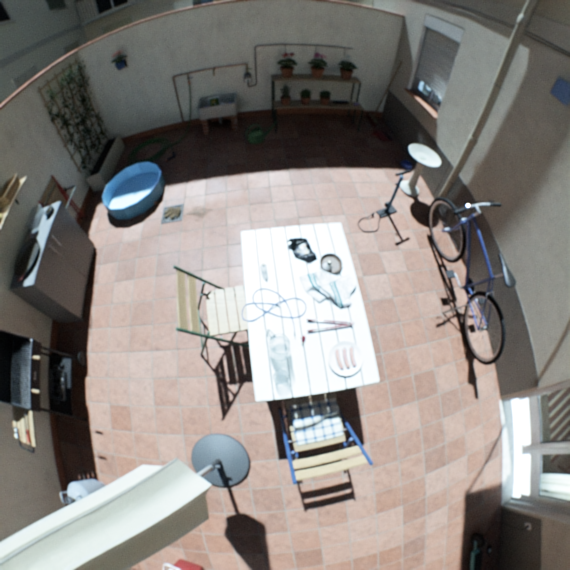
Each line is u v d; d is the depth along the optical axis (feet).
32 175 5.648
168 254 8.669
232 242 8.864
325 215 9.389
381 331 7.645
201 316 7.781
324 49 8.889
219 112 10.495
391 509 5.283
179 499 2.268
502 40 3.021
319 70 9.286
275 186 9.977
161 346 7.358
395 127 11.587
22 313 5.460
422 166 8.747
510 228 5.977
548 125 3.160
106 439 5.980
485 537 3.613
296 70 9.990
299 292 5.537
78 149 8.328
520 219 5.449
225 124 12.015
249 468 5.988
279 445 6.292
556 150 3.240
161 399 6.701
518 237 5.682
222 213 9.393
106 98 8.872
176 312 7.822
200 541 4.773
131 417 6.393
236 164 10.549
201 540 4.796
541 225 4.607
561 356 3.953
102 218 9.453
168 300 7.976
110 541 0.944
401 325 7.717
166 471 2.697
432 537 4.529
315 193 9.842
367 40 8.238
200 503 2.869
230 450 6.010
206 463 5.791
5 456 2.904
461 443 6.012
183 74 9.101
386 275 8.424
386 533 4.879
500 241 6.556
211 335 6.061
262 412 6.679
